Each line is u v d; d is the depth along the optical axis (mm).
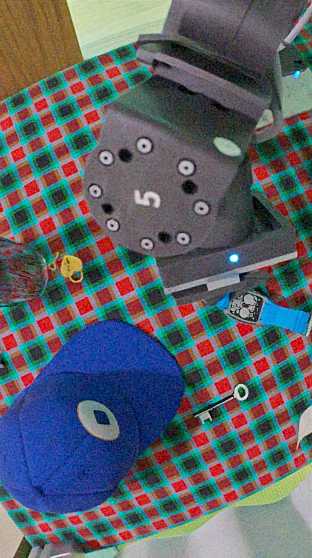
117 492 414
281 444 416
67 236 427
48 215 428
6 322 423
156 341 418
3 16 729
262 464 415
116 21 1239
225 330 422
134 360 408
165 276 234
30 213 428
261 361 421
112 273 425
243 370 420
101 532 411
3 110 434
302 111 424
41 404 330
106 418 336
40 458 295
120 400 388
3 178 430
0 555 647
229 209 215
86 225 427
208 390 419
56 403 330
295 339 422
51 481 288
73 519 412
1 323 423
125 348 410
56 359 408
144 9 1242
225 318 423
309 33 440
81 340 412
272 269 425
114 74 435
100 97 434
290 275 425
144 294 424
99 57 437
